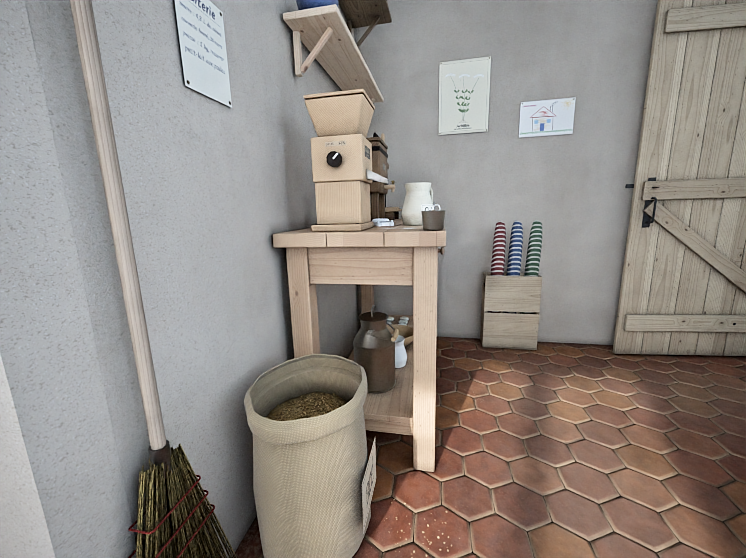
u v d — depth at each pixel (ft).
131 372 1.995
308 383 3.456
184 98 2.379
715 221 6.051
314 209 4.911
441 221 3.285
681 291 6.357
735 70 5.560
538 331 7.473
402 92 7.069
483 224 7.266
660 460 3.974
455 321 7.833
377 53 7.017
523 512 3.360
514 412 5.000
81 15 1.525
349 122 3.448
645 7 5.943
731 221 6.023
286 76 3.944
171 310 2.288
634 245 6.283
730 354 6.493
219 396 2.817
